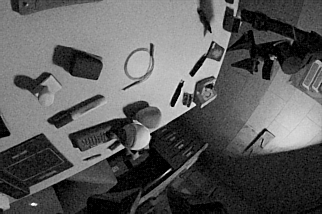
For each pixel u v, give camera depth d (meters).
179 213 0.089
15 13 0.073
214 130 1.597
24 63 0.118
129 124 0.349
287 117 0.806
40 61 0.137
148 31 0.246
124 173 1.552
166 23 0.262
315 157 0.592
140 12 0.208
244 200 1.475
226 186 1.718
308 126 0.646
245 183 1.393
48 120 0.191
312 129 0.615
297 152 0.757
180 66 0.390
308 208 0.569
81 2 0.124
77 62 0.158
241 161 1.371
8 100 0.116
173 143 1.712
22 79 0.125
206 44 0.418
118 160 1.577
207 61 0.491
